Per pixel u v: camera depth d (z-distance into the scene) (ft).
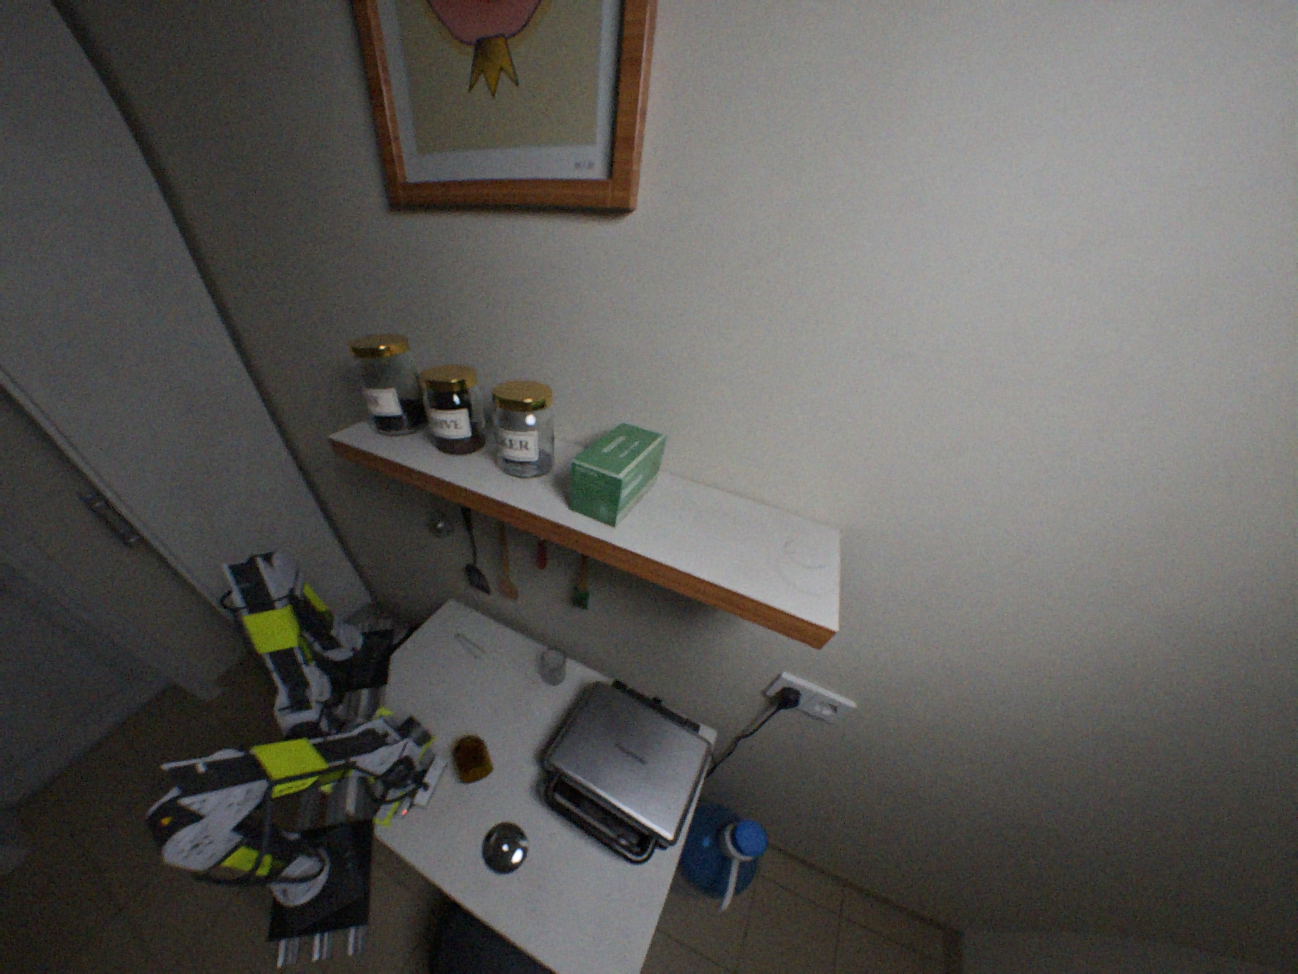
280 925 1.870
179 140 1.777
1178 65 0.585
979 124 0.709
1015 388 0.984
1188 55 0.579
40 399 1.938
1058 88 0.636
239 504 3.323
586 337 1.556
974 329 0.955
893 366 1.119
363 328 2.114
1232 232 0.644
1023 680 1.532
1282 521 0.832
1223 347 0.722
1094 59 0.606
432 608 4.545
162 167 1.968
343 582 4.784
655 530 1.472
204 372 2.689
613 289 1.381
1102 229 0.711
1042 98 0.650
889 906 3.917
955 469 1.204
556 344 1.640
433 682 3.151
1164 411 0.826
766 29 0.767
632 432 1.550
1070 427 0.962
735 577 1.310
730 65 0.841
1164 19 0.572
